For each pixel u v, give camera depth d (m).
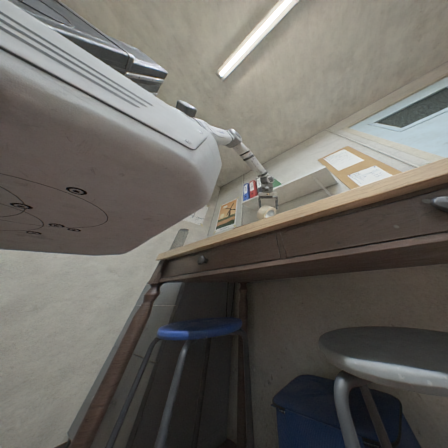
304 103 1.509
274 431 0.502
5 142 0.059
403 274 0.570
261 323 0.751
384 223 0.258
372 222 0.271
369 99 1.505
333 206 0.308
